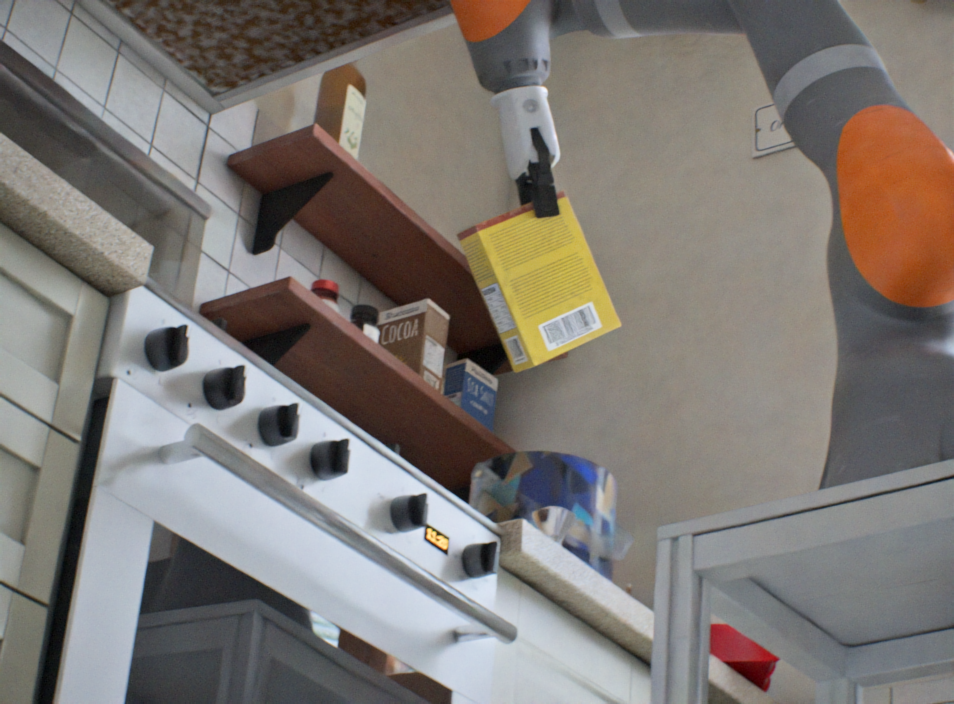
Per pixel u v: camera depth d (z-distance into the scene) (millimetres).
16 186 1370
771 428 2773
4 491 1355
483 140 3317
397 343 2741
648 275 3062
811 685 2524
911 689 2422
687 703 1571
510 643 1786
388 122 3044
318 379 2623
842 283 1864
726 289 2951
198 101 2578
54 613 1382
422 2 2357
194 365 1551
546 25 2286
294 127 2801
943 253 1765
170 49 2480
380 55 3068
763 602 1745
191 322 1560
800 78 1940
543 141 2221
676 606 1626
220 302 2470
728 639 2312
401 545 1764
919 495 1521
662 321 2998
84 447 1464
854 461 1686
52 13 2349
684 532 1658
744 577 1724
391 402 2669
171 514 1474
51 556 1373
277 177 2629
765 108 3075
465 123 3272
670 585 1644
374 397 2659
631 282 3077
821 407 2737
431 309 2750
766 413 2791
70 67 2360
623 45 3364
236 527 1543
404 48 3142
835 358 2764
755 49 1998
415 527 1754
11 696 1303
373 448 1760
